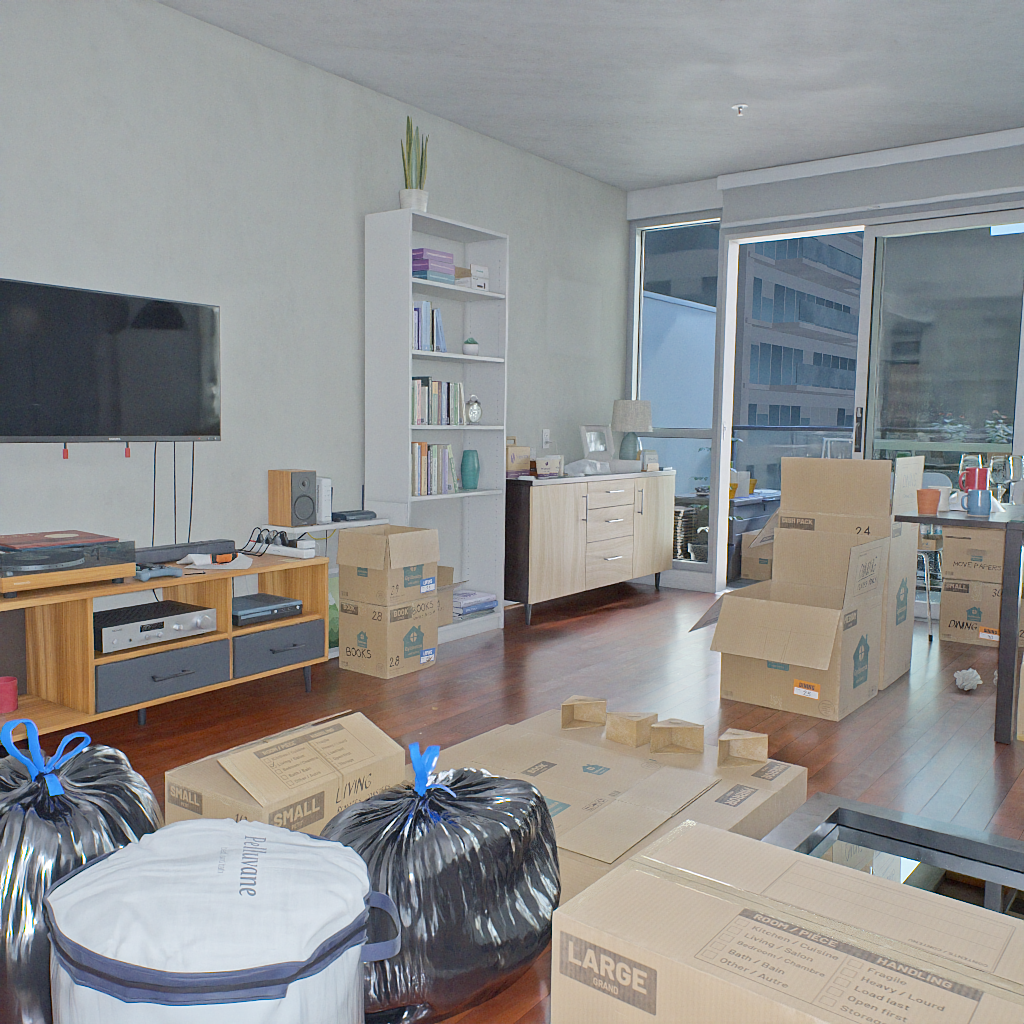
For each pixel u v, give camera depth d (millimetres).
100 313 3334
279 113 4072
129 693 3147
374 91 4498
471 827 1808
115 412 3405
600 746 2908
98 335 3334
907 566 4186
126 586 3106
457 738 3302
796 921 1314
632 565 5883
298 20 3729
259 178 4010
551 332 5784
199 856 1384
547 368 5776
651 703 3746
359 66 4195
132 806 1696
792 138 5162
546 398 5789
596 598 5940
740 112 4659
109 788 1671
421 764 1863
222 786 2027
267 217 4055
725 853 1517
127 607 3438
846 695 3614
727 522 6254
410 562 4079
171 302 3549
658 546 6134
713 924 1302
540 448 5773
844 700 3600
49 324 3197
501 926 1778
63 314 3232
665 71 4201
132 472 3634
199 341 3656
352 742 2206
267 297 4081
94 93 3428
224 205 3883
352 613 4136
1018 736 3402
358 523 4279
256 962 1229
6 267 3224
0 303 3069
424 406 4523
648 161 5636
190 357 3630
